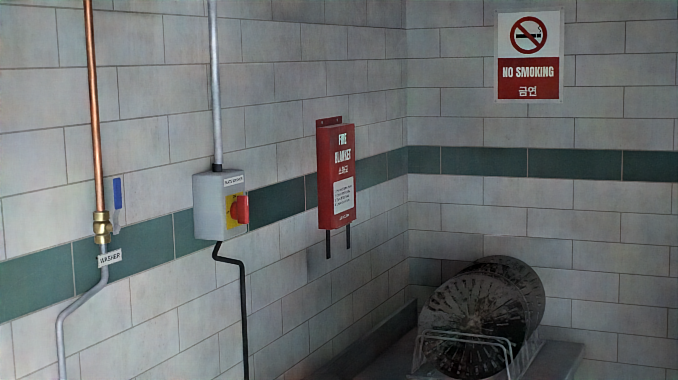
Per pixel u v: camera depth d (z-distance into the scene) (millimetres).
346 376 2538
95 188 1519
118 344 1643
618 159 2755
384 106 2829
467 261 3012
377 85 2767
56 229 1480
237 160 2008
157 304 1750
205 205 1833
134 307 1683
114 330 1631
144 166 1694
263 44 2096
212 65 1824
